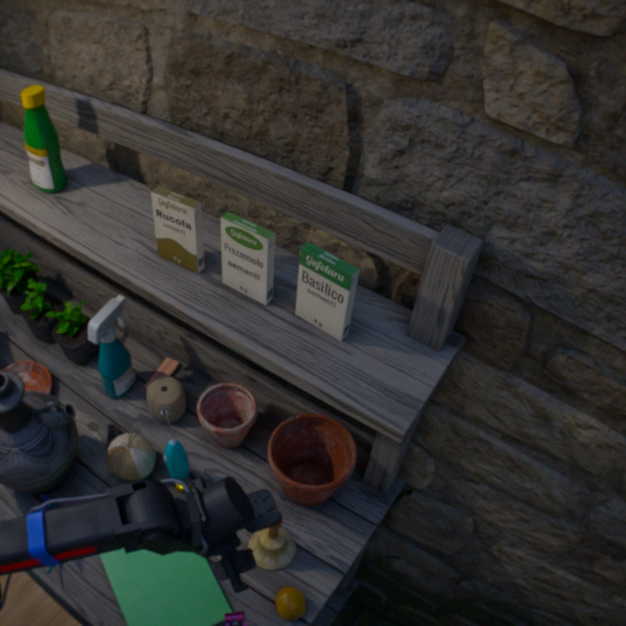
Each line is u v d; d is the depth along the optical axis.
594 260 0.631
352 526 1.019
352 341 0.768
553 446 0.851
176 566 0.927
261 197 0.803
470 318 0.787
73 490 1.012
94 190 0.959
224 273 0.807
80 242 0.863
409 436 0.945
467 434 0.944
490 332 0.781
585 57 0.505
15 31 0.952
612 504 0.852
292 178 0.754
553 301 0.701
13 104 1.099
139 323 1.253
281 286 0.828
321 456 1.078
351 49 0.639
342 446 1.023
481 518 1.082
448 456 1.008
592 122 0.544
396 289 0.834
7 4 0.925
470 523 1.097
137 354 1.247
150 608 0.869
